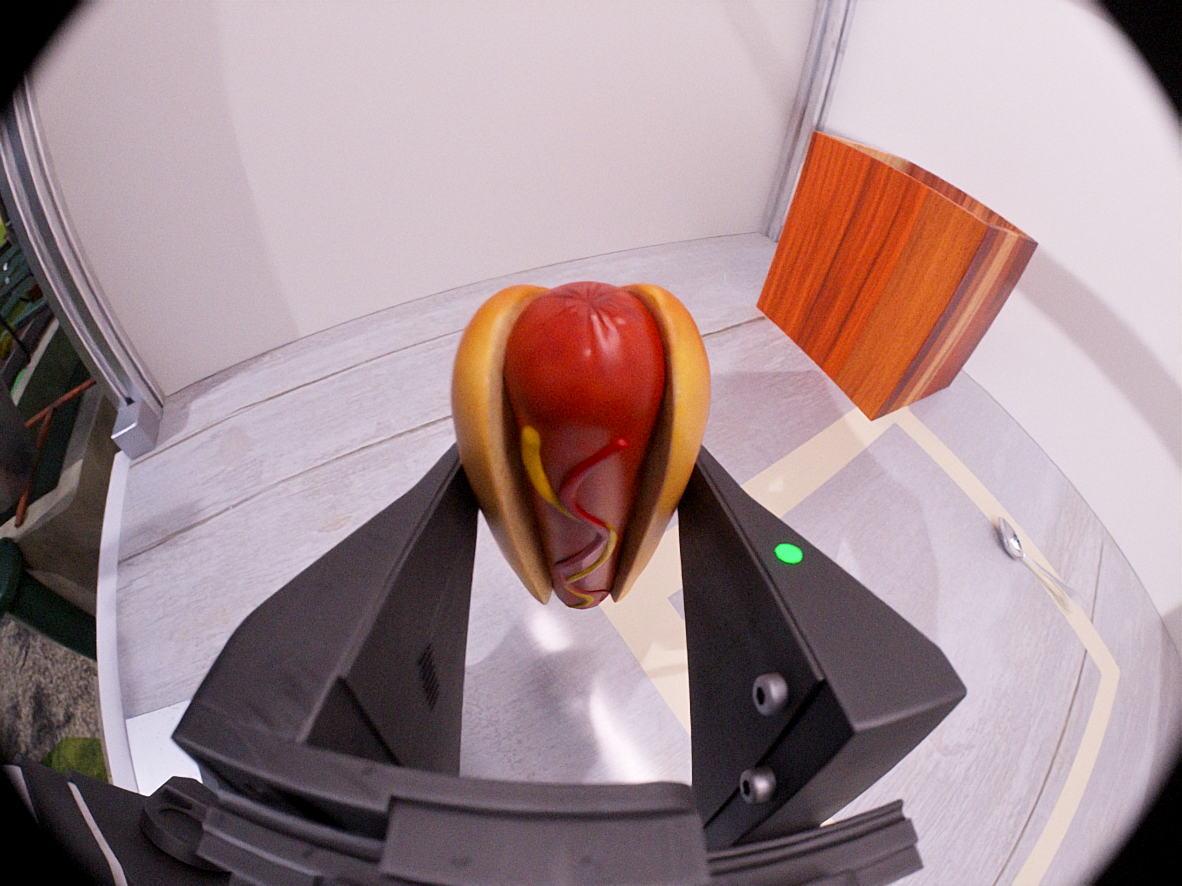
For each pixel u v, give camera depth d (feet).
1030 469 1.185
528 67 1.053
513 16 0.900
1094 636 0.716
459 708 0.275
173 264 0.855
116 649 0.571
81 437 1.594
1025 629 0.774
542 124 1.229
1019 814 0.443
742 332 1.487
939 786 0.551
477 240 1.438
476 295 1.507
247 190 0.874
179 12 0.392
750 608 0.207
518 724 0.669
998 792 0.502
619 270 1.699
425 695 0.213
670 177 1.647
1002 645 0.753
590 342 0.174
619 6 0.992
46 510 1.232
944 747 0.609
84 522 1.426
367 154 1.017
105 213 0.608
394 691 0.175
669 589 0.863
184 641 0.637
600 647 0.777
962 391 1.443
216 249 0.923
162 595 0.687
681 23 1.115
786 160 1.814
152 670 0.570
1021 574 0.890
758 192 1.957
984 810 0.483
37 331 5.201
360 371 1.212
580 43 1.055
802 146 1.697
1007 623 0.792
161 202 0.719
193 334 1.032
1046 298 1.078
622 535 0.342
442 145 1.121
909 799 0.546
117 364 0.805
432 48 0.875
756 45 1.288
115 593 0.655
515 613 0.807
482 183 1.288
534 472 0.231
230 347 1.150
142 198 0.669
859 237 1.084
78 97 0.337
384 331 1.344
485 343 0.182
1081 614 0.776
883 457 1.153
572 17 0.972
